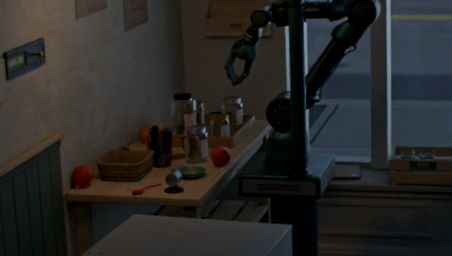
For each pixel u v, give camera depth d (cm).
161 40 472.5
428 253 494.9
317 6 384.7
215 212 463.4
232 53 394.0
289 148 393.7
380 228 499.4
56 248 365.5
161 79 473.7
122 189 375.7
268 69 495.7
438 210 490.8
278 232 308.6
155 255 293.9
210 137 425.4
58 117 367.4
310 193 381.3
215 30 489.0
